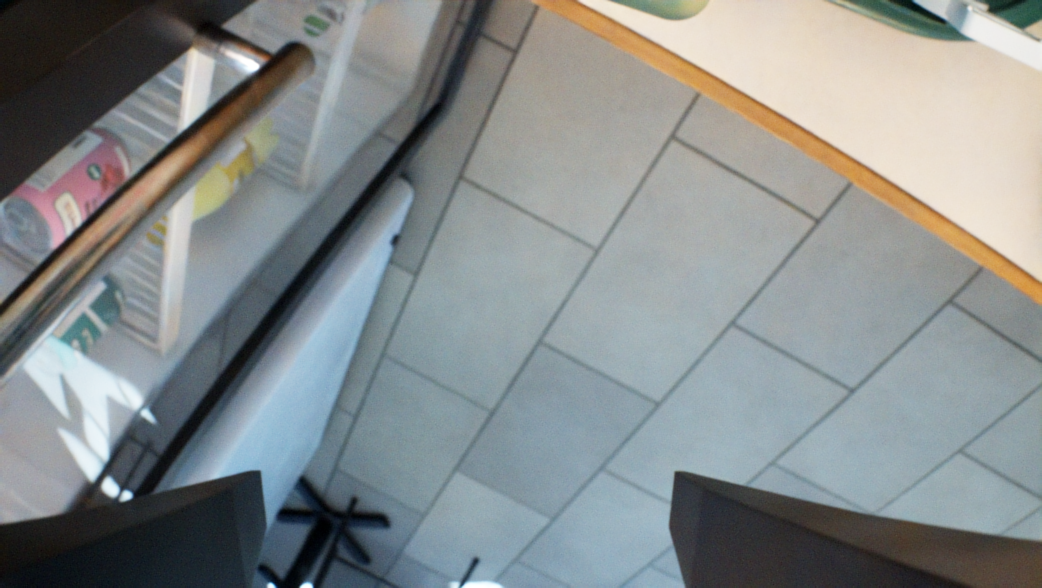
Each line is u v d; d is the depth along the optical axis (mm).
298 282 999
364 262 1471
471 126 1541
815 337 1606
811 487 1882
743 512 98
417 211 1712
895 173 362
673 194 1502
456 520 2423
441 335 1926
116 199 318
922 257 1418
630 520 2165
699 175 1461
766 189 1438
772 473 1890
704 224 1522
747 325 1640
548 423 2010
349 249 1447
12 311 268
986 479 1700
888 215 1390
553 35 1376
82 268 294
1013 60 310
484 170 1596
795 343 1631
